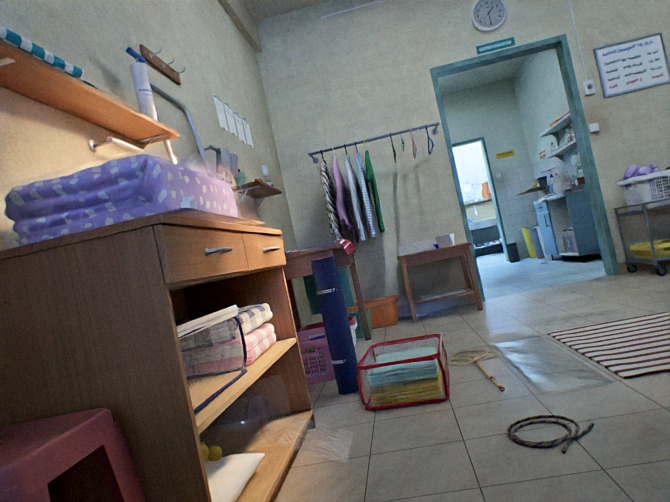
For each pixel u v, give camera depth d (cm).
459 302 434.0
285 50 452.8
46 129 138.1
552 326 278.6
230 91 339.1
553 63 625.5
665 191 370.5
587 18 419.2
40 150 133.7
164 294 95.0
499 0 424.7
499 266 752.2
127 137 181.8
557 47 432.6
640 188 374.2
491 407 174.0
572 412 155.0
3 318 99.4
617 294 331.9
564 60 423.9
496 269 712.1
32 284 98.5
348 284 369.0
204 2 322.3
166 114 222.8
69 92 135.2
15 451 71.3
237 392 121.2
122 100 185.0
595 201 422.5
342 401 219.6
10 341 99.2
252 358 151.4
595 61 418.6
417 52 437.6
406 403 193.7
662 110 412.2
